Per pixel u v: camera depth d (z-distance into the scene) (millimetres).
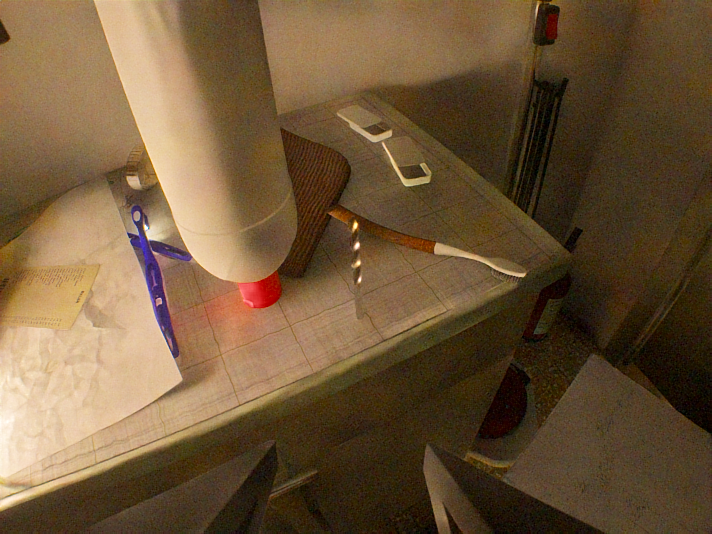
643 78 798
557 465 308
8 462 251
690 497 271
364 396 380
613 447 312
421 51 612
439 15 581
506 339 457
